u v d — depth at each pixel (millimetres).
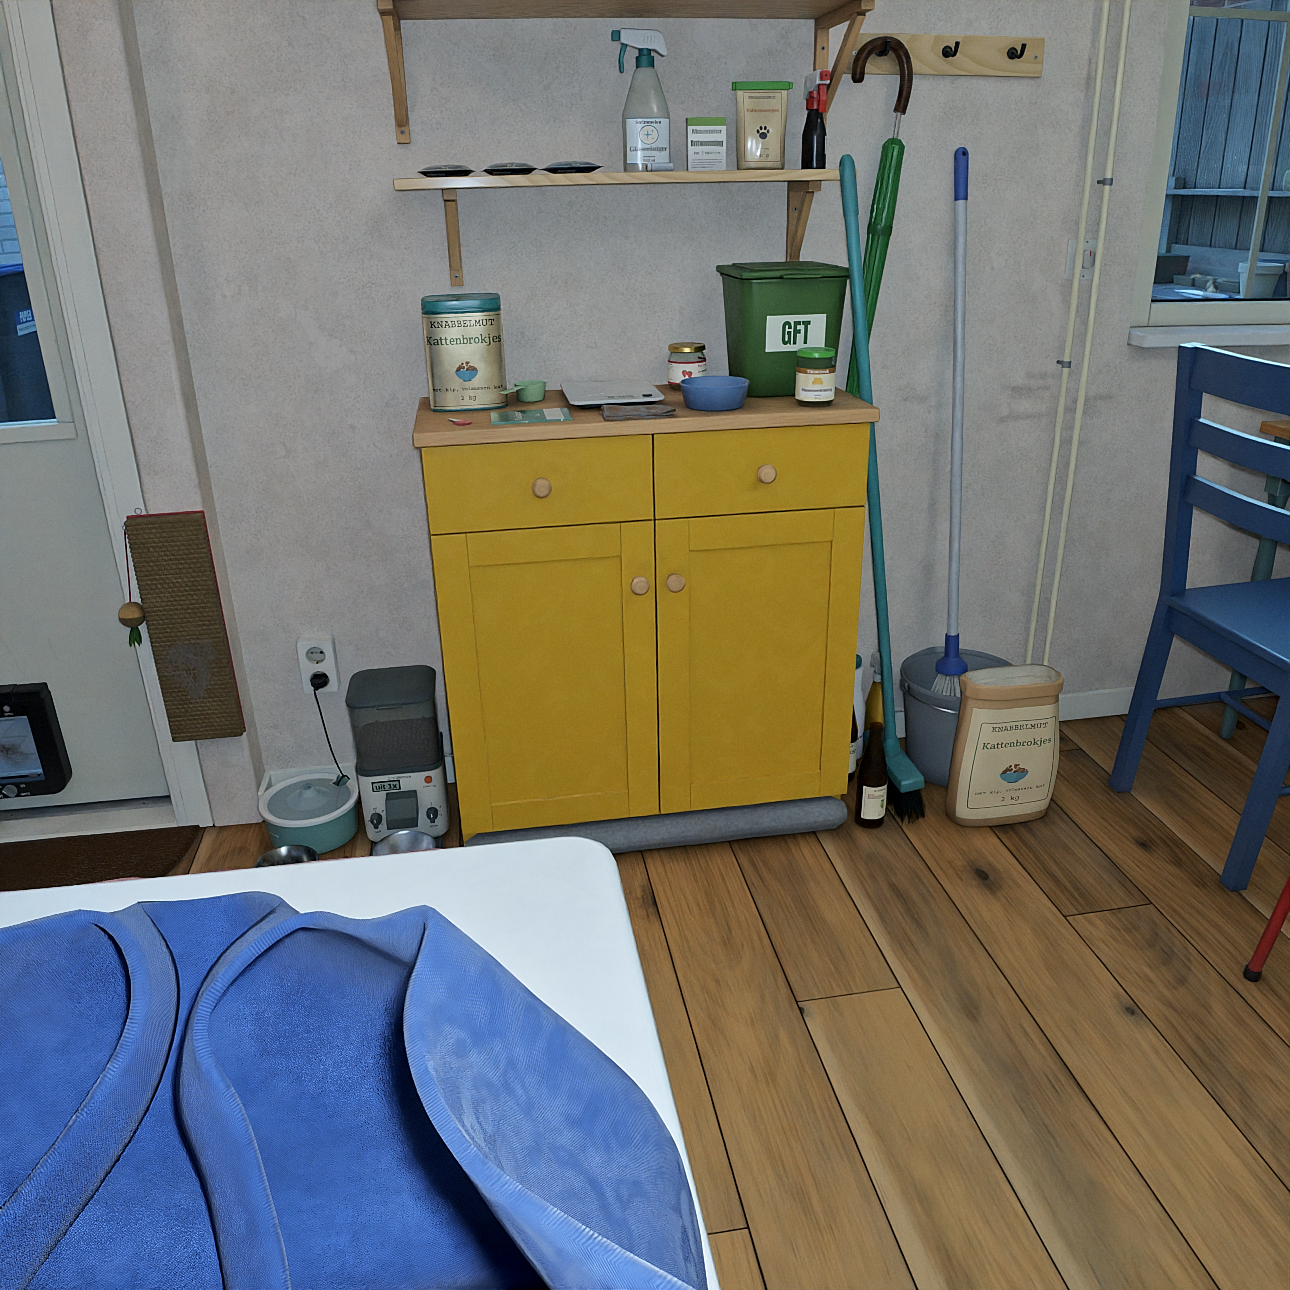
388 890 703
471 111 1860
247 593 2144
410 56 1809
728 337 2004
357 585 2175
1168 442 2343
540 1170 324
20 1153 399
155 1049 391
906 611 2405
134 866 2074
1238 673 2407
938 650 2426
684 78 1894
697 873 2044
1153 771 2350
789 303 1863
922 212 2057
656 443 1800
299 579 2150
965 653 2413
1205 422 1905
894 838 2136
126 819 2248
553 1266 240
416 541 2158
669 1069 1584
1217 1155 1402
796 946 1839
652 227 1990
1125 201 2110
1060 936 1841
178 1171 412
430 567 2185
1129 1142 1430
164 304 1817
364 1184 408
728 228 2012
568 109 1885
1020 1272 1259
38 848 2135
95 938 417
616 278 2016
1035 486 2333
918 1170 1403
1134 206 2117
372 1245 396
